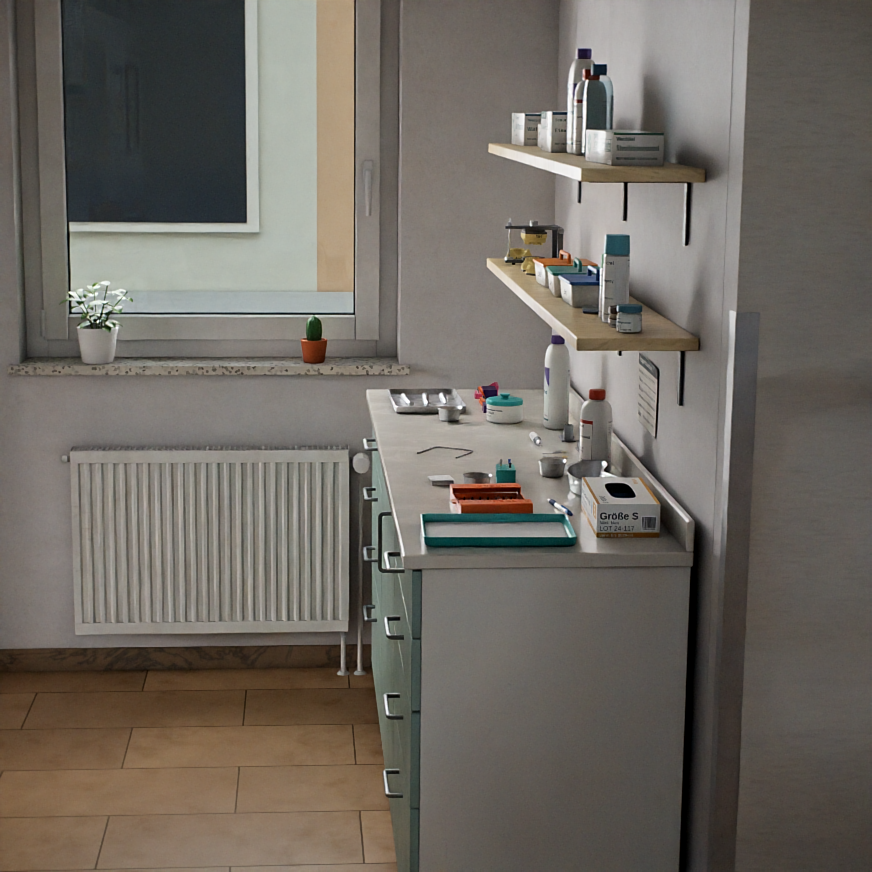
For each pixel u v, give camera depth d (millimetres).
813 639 3127
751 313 3008
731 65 3036
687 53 3381
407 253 5148
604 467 3813
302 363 5190
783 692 3141
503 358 5227
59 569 5242
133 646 5303
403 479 3822
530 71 5079
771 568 3097
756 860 3197
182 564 5166
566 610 3250
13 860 3989
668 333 3337
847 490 3081
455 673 3256
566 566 3224
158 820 4217
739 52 2981
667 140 3568
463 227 5147
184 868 3958
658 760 3318
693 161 3332
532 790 3310
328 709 4989
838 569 3107
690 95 3356
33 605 5256
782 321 3017
